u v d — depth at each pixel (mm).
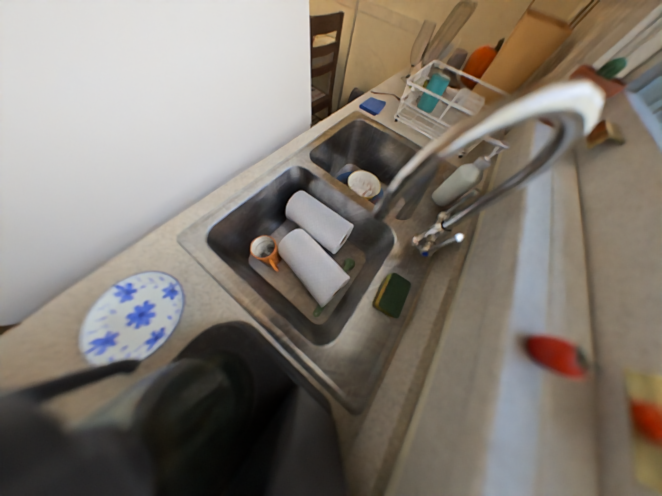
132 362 169
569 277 165
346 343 283
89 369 137
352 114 589
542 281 159
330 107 1588
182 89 351
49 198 289
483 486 94
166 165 407
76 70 242
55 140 261
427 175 571
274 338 273
